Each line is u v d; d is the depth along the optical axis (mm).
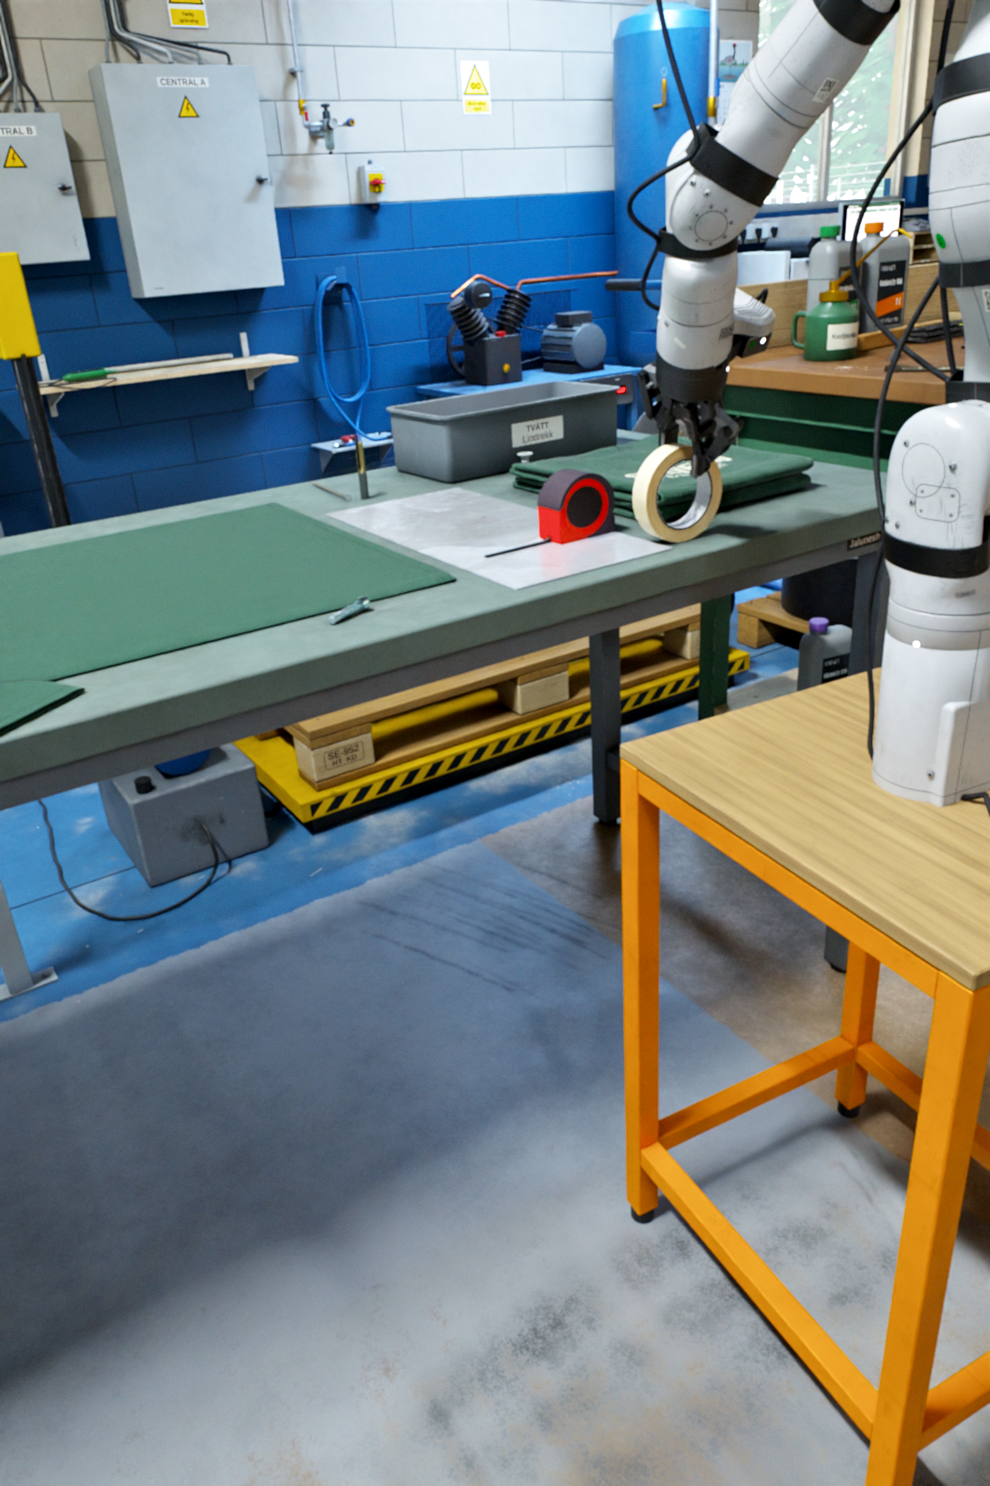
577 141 5256
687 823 1000
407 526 1386
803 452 1919
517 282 5334
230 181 4275
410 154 4829
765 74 823
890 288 2057
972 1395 991
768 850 894
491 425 1617
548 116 5130
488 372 4942
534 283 5390
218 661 979
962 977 730
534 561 1201
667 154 4983
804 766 1005
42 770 919
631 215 938
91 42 4030
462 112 4895
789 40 802
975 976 721
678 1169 1249
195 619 1082
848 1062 1421
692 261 973
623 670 2719
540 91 5066
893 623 899
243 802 2178
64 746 877
